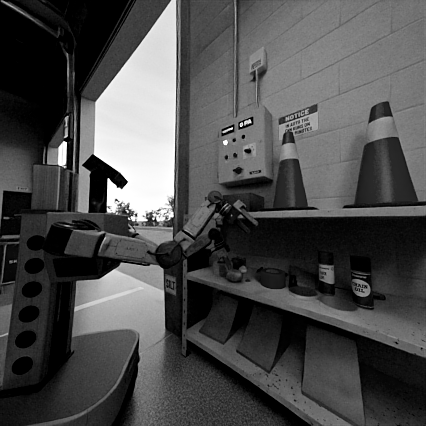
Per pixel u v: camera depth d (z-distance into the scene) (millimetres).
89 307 1751
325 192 1052
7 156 7532
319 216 680
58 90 6126
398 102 885
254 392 895
